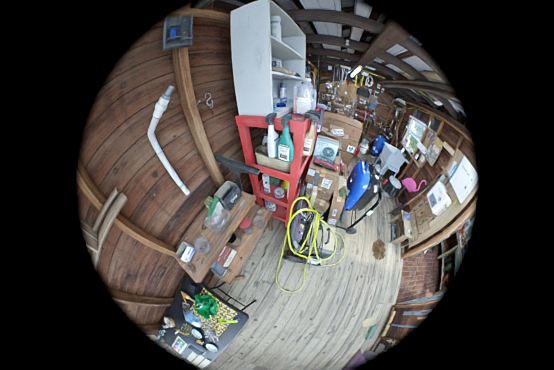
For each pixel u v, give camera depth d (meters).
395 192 1.581
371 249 1.209
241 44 0.277
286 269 1.199
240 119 0.647
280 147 0.628
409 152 1.377
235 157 0.975
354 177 1.131
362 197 1.030
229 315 0.378
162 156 0.363
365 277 0.937
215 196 0.694
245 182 1.265
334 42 0.468
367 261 1.099
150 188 0.356
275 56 0.588
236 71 0.421
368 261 1.094
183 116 0.417
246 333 0.512
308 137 0.624
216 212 0.715
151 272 0.290
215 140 0.706
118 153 0.138
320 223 1.037
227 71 0.491
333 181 1.042
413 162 1.302
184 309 0.301
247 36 0.232
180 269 0.571
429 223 0.560
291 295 0.951
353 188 1.089
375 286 0.778
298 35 0.424
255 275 1.141
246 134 0.740
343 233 1.472
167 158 0.421
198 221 0.700
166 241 0.470
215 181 0.797
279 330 0.579
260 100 0.526
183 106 0.373
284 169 0.849
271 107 0.537
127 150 0.185
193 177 0.632
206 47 0.245
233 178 1.046
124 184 0.197
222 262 0.760
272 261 1.277
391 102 1.736
